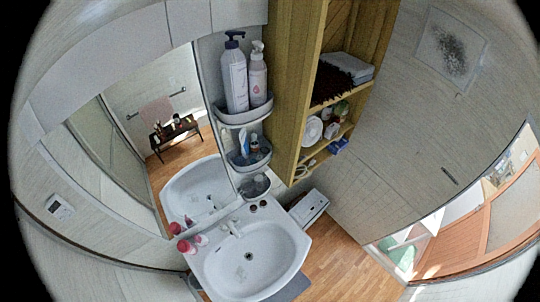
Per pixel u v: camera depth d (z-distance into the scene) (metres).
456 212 1.409
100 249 0.391
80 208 0.267
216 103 0.479
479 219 0.795
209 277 0.778
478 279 0.336
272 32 0.390
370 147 1.010
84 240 0.298
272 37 0.400
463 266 0.601
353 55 0.692
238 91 0.410
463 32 0.275
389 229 1.137
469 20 0.219
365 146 1.040
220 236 0.947
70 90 0.098
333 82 0.532
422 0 0.344
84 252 0.278
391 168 0.936
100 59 0.123
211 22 0.291
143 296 0.519
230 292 0.774
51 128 0.089
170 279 0.988
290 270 0.846
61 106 0.093
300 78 0.406
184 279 1.197
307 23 0.298
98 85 0.142
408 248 1.500
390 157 0.912
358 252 1.536
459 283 0.512
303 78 0.398
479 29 0.199
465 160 0.503
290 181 0.760
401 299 1.043
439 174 0.662
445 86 0.480
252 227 1.049
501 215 0.474
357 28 0.594
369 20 0.528
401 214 0.983
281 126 0.592
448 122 0.534
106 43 0.117
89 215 0.309
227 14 0.299
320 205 1.385
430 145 0.662
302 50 0.352
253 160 0.677
